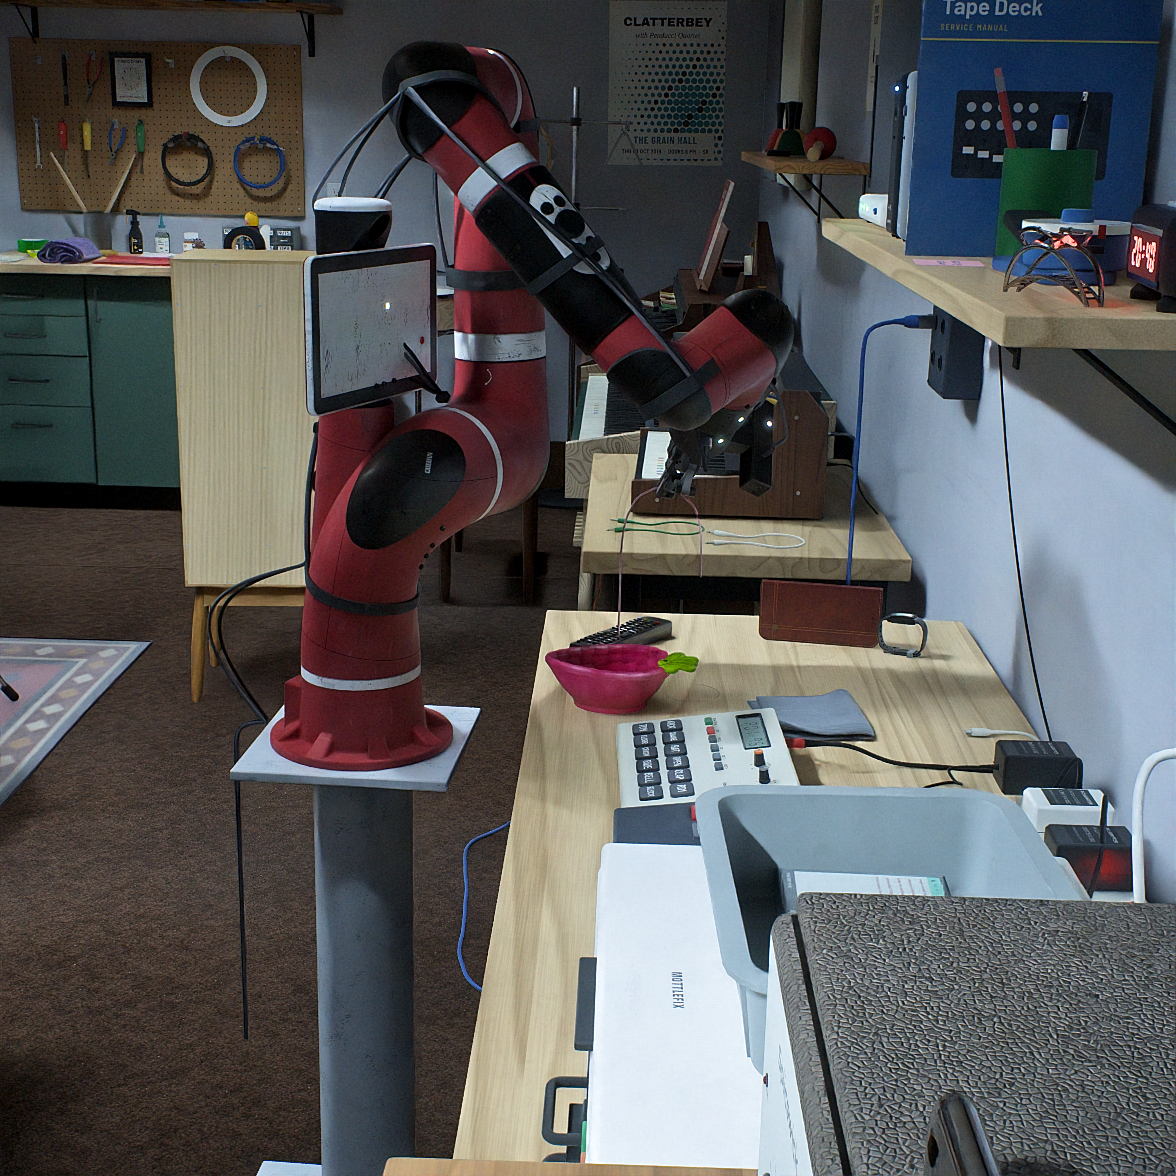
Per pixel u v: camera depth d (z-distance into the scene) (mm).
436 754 1896
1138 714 1578
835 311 3935
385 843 1930
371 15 6189
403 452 1781
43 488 6175
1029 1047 436
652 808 1542
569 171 6319
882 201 1939
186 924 3031
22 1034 2665
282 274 3888
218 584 4077
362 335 1782
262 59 6228
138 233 6331
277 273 3887
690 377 1696
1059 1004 458
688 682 2040
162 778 3687
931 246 1587
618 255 6397
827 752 1824
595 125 6272
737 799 1089
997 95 1552
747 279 4693
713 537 2751
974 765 1646
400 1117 2038
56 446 6060
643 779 1644
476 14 6179
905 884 1078
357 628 1832
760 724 1769
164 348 5956
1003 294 1243
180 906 3099
